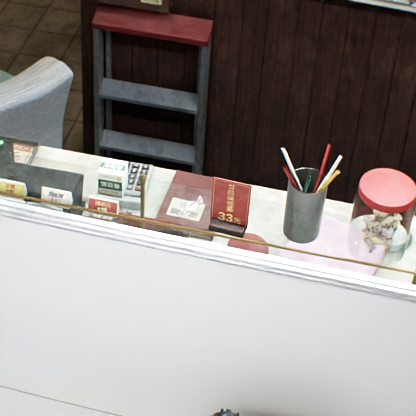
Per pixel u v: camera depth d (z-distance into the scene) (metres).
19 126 3.532
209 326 2.096
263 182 4.025
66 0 5.070
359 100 3.695
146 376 2.244
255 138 3.905
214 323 2.087
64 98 3.678
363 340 2.019
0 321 2.246
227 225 2.084
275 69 3.687
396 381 2.071
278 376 2.144
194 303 2.064
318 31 3.554
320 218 2.055
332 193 3.989
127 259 2.031
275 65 3.677
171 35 3.554
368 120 3.741
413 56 3.531
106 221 1.987
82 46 3.811
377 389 2.099
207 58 3.613
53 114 3.685
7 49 4.738
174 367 2.203
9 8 4.997
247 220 2.075
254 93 3.778
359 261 2.021
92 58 3.836
